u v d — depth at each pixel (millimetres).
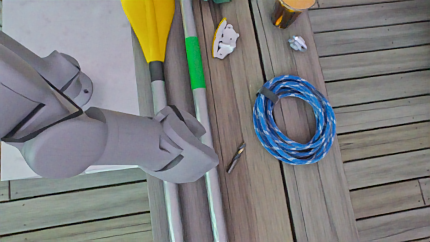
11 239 1123
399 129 1346
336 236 583
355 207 1258
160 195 570
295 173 600
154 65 586
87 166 252
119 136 272
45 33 686
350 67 1385
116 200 1182
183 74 622
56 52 542
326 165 609
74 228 1149
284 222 579
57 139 211
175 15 647
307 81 603
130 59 691
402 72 1434
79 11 704
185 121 401
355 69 1386
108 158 271
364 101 1359
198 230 563
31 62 468
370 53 1409
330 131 624
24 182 1166
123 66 686
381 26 1463
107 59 686
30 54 463
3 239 1121
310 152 591
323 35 1406
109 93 671
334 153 616
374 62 1402
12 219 1136
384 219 1257
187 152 358
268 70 640
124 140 277
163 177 383
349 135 1320
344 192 601
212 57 634
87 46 688
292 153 588
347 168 1289
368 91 1370
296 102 631
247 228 571
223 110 614
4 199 1148
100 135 244
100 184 1189
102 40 694
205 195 577
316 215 587
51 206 1157
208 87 621
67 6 703
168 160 358
